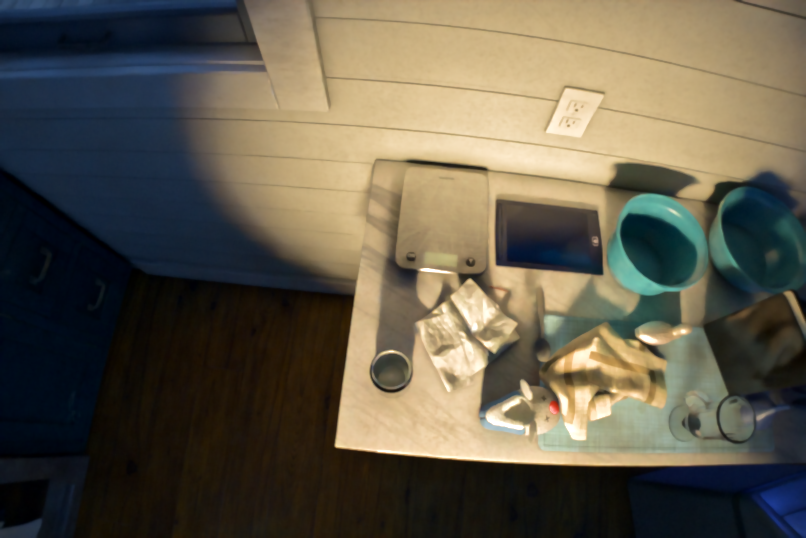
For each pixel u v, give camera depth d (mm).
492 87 667
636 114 676
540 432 663
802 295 803
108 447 1495
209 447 1518
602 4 494
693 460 685
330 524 1440
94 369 1459
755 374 650
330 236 1272
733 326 687
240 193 1070
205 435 1533
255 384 1608
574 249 820
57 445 1263
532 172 875
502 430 667
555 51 581
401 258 788
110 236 1429
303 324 1696
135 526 1399
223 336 1669
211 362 1631
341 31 588
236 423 1554
